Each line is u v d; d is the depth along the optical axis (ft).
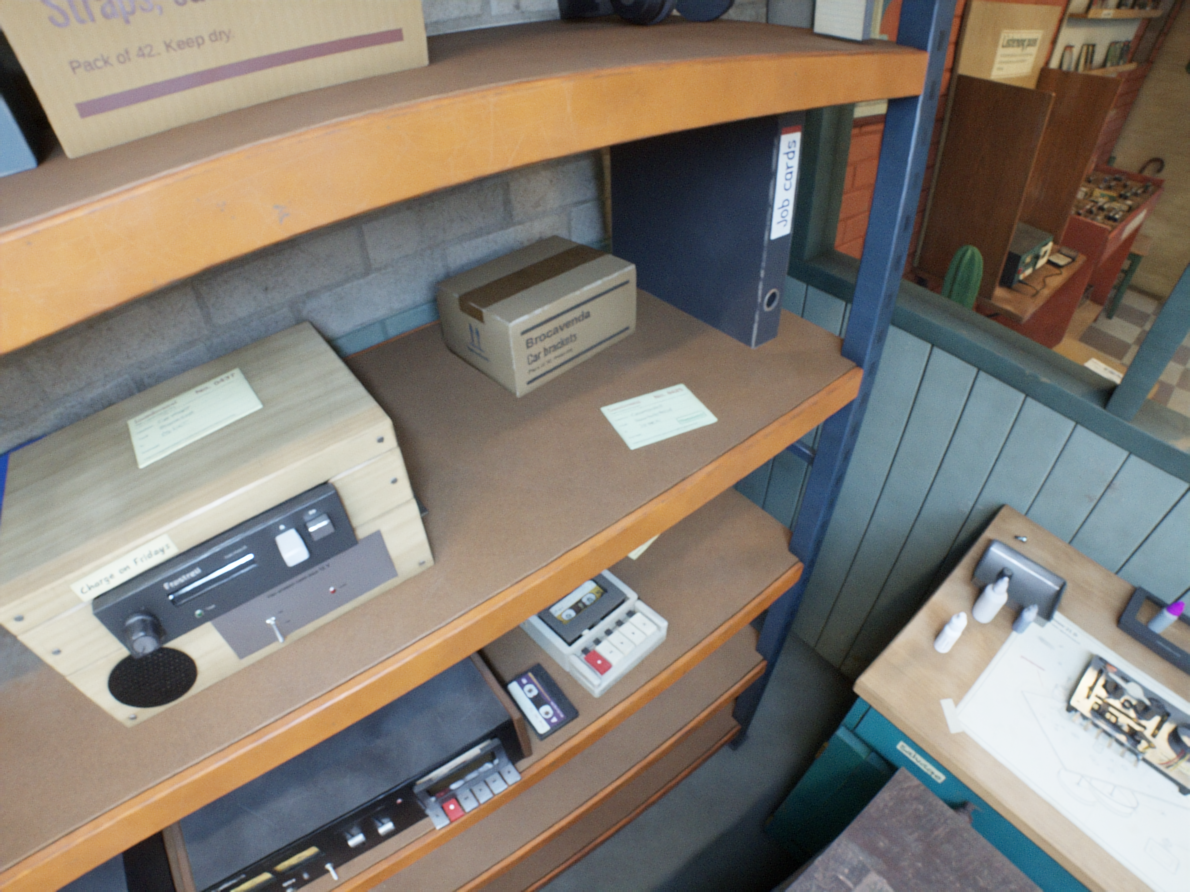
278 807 1.939
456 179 0.971
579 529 1.851
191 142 0.873
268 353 1.691
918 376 3.559
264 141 0.791
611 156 2.712
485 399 2.368
